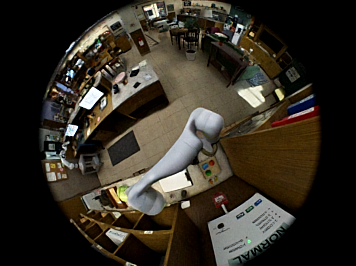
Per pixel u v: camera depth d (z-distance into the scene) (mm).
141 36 1302
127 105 1189
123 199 592
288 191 94
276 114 288
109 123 1571
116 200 730
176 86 1803
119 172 1707
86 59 1758
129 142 1751
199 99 1719
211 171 690
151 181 177
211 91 1718
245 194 365
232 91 1677
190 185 702
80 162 1131
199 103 1709
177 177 721
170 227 290
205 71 1796
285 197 101
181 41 2085
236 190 459
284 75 944
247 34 984
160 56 2015
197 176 711
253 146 308
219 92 1700
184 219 263
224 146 673
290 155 108
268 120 292
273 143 182
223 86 1709
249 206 221
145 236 149
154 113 1771
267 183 236
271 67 1192
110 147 1797
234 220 201
